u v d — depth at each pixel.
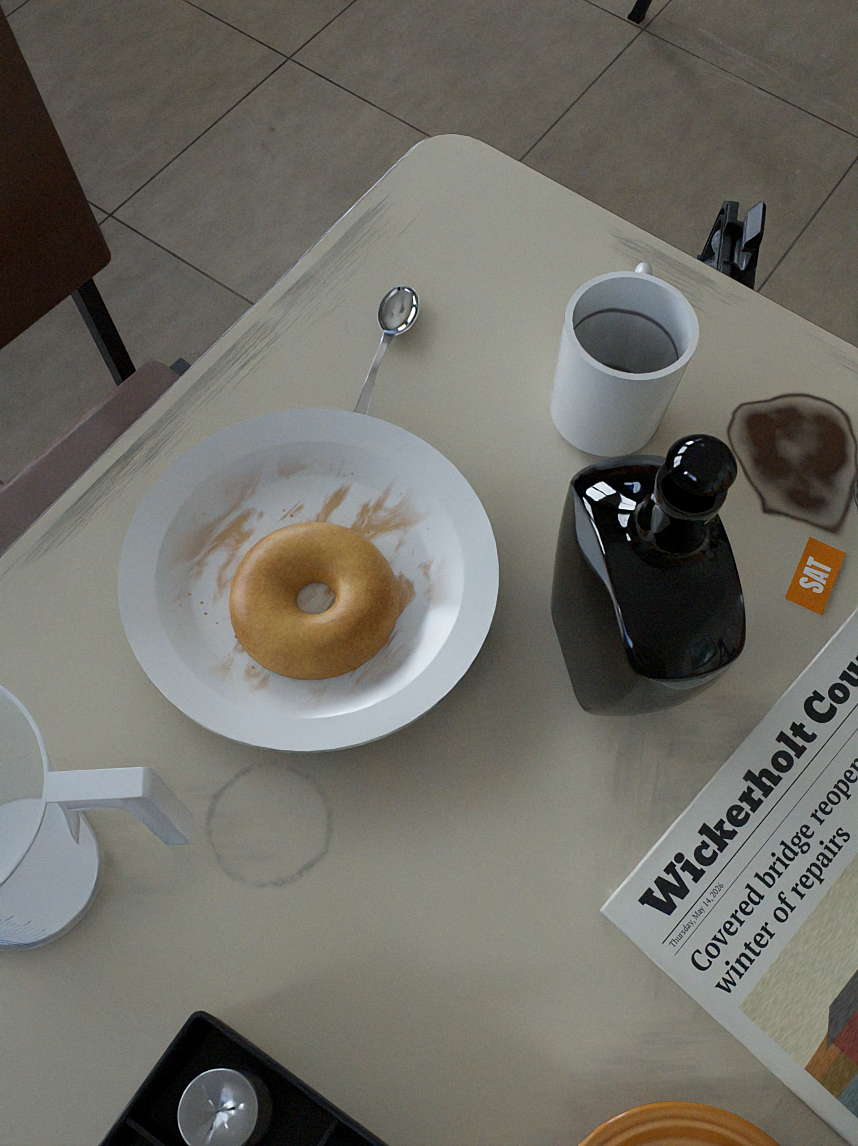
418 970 0.599
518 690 0.671
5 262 0.908
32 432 1.603
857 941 0.610
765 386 0.776
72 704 0.655
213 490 0.707
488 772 0.648
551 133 1.904
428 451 0.716
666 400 0.698
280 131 1.879
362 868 0.621
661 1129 0.557
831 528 0.729
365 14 2.012
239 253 1.762
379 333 0.781
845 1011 0.594
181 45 1.958
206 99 1.904
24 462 1.581
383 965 0.600
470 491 0.703
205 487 0.705
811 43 2.031
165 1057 0.526
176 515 0.694
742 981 0.598
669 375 0.663
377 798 0.639
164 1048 0.577
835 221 1.846
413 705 0.642
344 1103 0.570
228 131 1.874
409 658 0.668
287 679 0.662
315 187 1.828
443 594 0.686
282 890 0.614
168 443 0.735
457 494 0.705
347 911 0.611
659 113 1.936
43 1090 0.567
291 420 0.722
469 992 0.596
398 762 0.649
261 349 0.771
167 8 1.997
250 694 0.651
